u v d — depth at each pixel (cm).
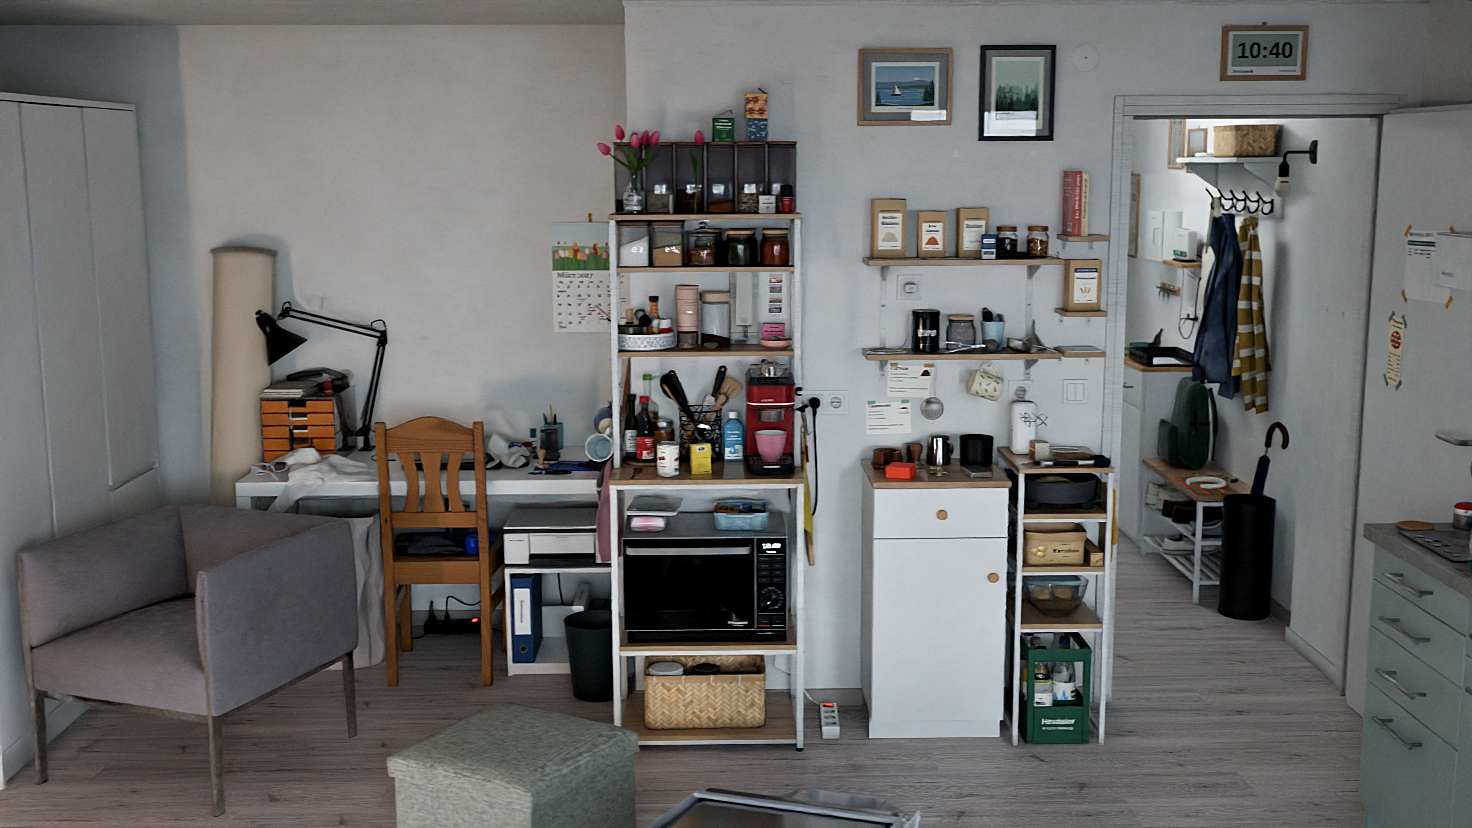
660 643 482.1
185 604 473.0
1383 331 493.0
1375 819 410.4
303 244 594.6
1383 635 394.5
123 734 503.5
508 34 582.8
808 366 507.7
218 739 438.1
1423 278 464.9
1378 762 398.2
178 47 581.4
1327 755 481.2
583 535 551.2
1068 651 486.1
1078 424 512.6
